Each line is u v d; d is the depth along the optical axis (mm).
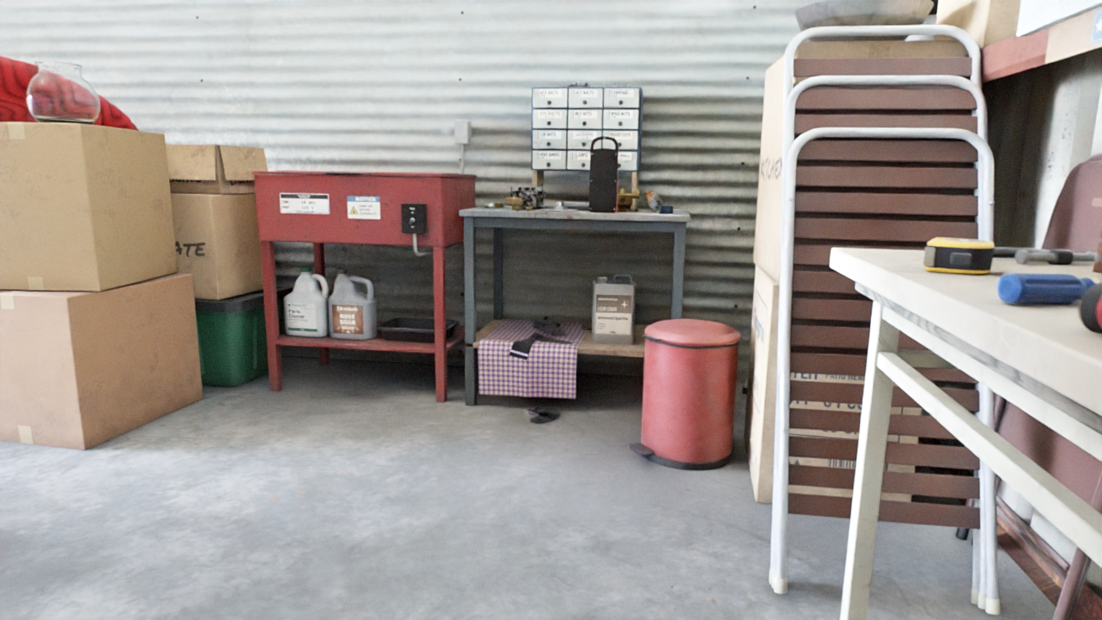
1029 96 1864
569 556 1672
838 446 1546
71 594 1491
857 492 1101
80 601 1468
